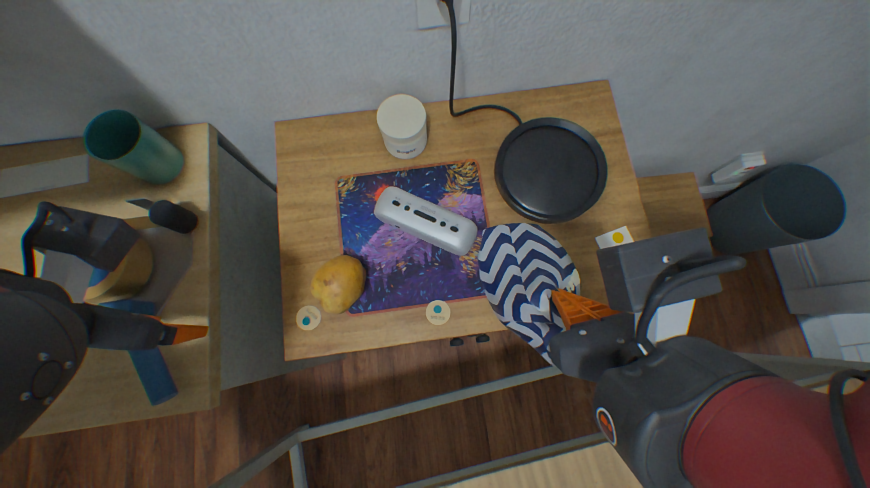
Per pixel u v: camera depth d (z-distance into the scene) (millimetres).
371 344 562
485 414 1360
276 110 622
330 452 1334
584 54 594
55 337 208
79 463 1331
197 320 551
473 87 635
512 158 610
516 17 503
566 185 600
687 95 758
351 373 1393
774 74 730
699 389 215
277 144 635
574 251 592
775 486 165
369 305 573
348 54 524
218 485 805
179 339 442
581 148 614
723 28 582
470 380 1386
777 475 166
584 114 645
